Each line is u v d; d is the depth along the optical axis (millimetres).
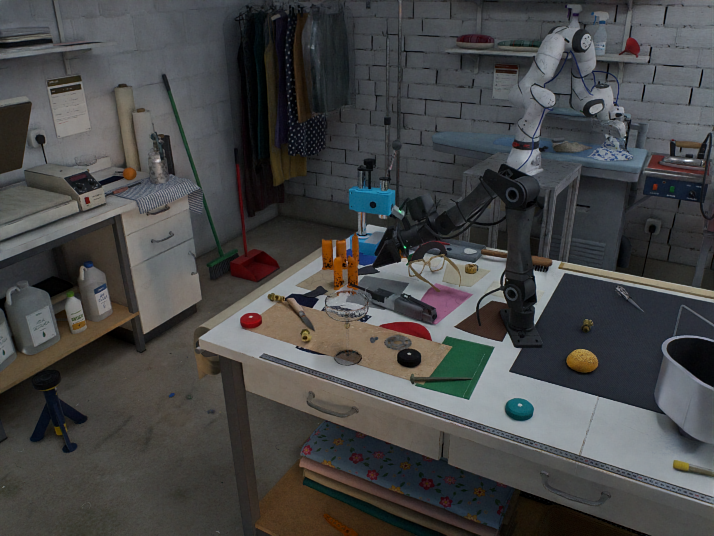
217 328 1638
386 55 3693
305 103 3953
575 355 1440
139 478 2344
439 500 1741
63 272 3270
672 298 1760
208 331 1625
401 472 1835
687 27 3146
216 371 1842
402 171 4339
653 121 3405
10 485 2303
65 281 3110
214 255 4313
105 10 3227
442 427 1292
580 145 3329
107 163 3431
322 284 1873
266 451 2483
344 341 1570
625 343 1544
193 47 3846
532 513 1921
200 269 4101
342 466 1878
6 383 2516
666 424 1255
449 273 1935
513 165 2801
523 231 1499
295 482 2059
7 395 2829
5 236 2421
